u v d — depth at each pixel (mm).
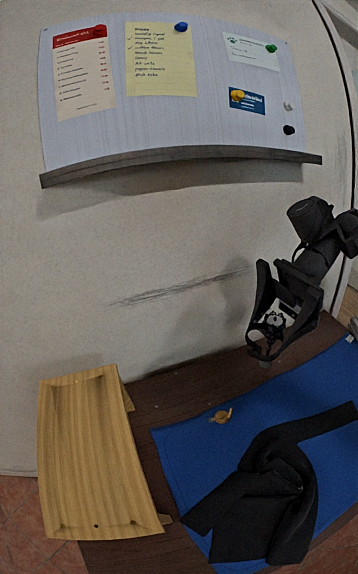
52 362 492
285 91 322
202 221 444
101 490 223
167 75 266
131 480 241
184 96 298
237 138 366
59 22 123
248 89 310
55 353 483
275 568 122
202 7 166
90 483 232
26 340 441
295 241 548
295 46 247
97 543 202
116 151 322
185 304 531
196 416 467
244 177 421
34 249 361
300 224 307
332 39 202
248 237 496
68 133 278
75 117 266
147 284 475
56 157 292
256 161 409
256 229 492
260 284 353
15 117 226
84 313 460
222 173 405
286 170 438
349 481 237
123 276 449
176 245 453
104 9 132
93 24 153
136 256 438
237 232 481
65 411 345
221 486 313
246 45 242
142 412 488
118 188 363
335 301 743
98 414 343
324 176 475
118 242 413
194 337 593
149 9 157
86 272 419
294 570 258
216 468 353
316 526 180
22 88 197
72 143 290
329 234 322
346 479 245
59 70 201
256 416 442
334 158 454
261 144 384
